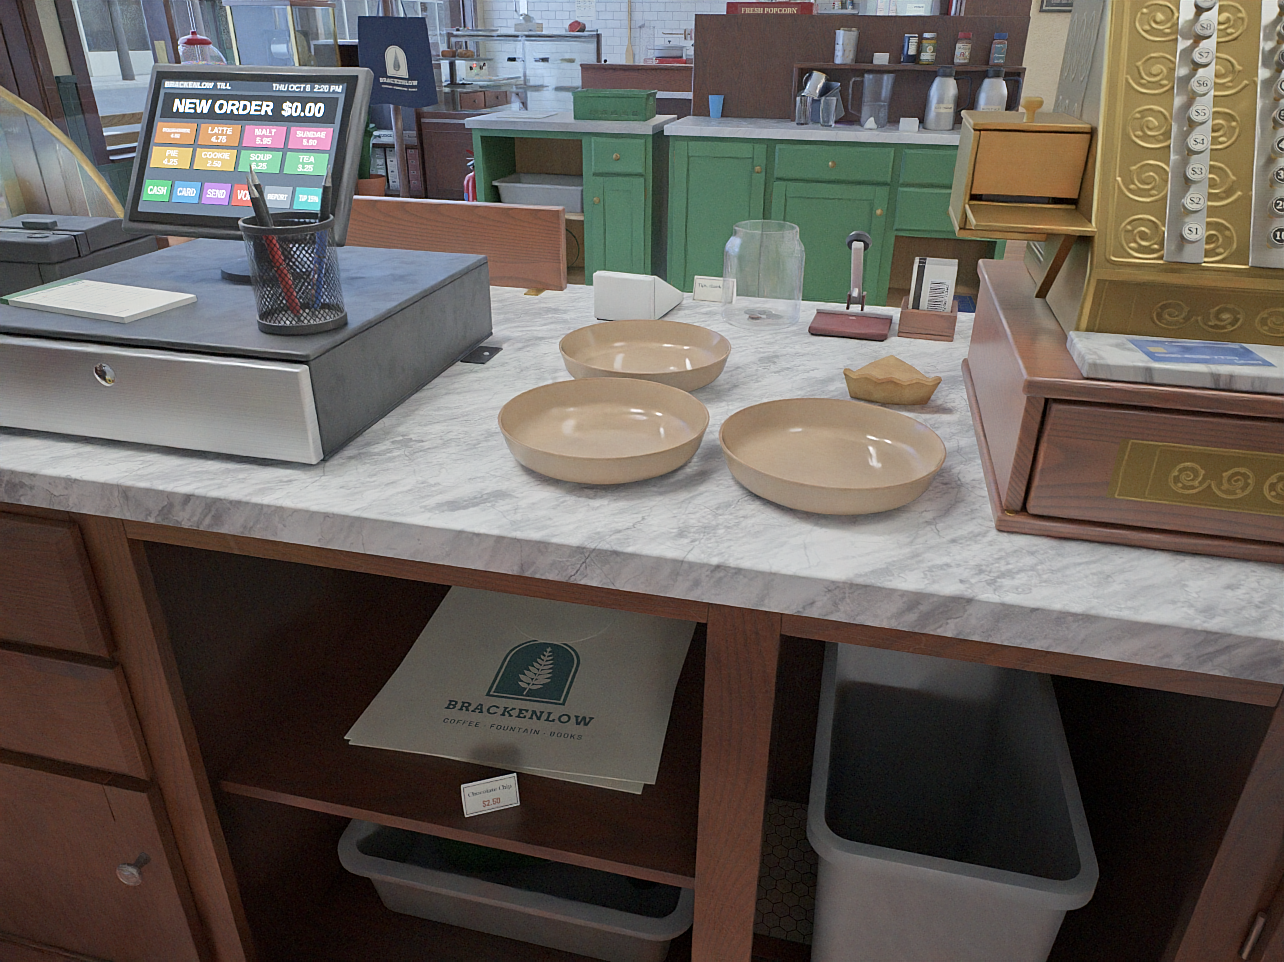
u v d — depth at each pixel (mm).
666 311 1285
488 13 9348
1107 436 682
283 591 1155
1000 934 912
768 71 4297
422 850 1411
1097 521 714
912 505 777
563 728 1136
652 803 1039
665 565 703
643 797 1047
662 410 927
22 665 950
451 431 910
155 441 854
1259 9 726
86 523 864
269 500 773
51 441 878
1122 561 697
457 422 931
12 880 1157
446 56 6581
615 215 4250
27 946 1210
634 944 1207
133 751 975
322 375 813
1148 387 661
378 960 1248
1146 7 743
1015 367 722
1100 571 684
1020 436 708
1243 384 649
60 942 1196
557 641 1293
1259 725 679
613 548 709
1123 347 694
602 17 9108
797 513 762
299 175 957
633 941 1203
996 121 770
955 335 1218
